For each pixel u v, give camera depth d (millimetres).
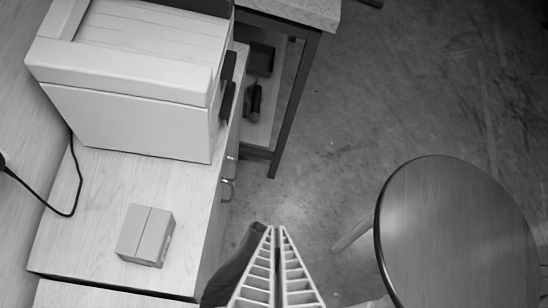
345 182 1617
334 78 1744
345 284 1513
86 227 572
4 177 446
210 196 632
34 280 582
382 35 1917
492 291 785
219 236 1087
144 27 467
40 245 548
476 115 1967
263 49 1384
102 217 581
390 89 1826
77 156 590
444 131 1860
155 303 617
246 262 207
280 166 1554
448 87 1957
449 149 1838
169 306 621
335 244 1465
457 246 783
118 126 518
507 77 2148
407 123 1799
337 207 1578
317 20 660
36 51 381
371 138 1713
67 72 394
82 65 391
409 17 2024
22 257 532
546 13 2485
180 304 626
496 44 2208
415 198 779
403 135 1772
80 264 559
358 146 1681
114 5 464
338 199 1588
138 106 463
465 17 2187
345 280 1517
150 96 439
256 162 1531
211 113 503
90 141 569
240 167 1508
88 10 452
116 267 572
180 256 600
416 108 1844
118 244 522
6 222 472
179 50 472
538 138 2088
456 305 750
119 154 608
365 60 1831
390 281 720
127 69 403
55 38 392
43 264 544
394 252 735
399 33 1960
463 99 1968
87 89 430
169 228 566
